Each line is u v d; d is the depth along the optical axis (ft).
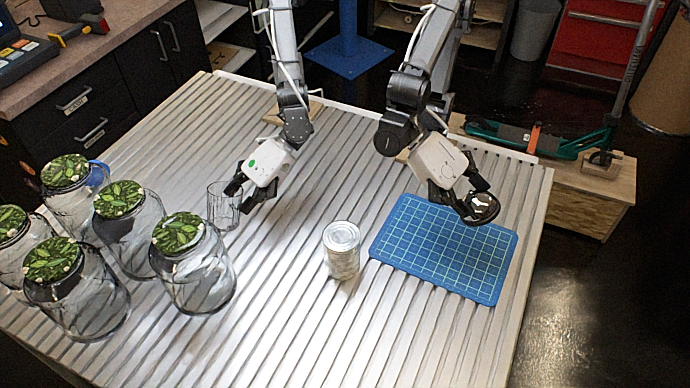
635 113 8.883
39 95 4.836
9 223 2.775
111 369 2.872
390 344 2.949
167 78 6.618
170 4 6.153
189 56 6.907
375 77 10.028
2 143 5.134
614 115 5.907
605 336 5.936
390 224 3.602
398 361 2.873
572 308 6.217
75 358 2.936
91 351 2.955
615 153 6.401
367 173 3.997
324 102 4.714
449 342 2.990
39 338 3.021
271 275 3.364
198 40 6.984
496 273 3.280
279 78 3.377
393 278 3.325
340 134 4.414
